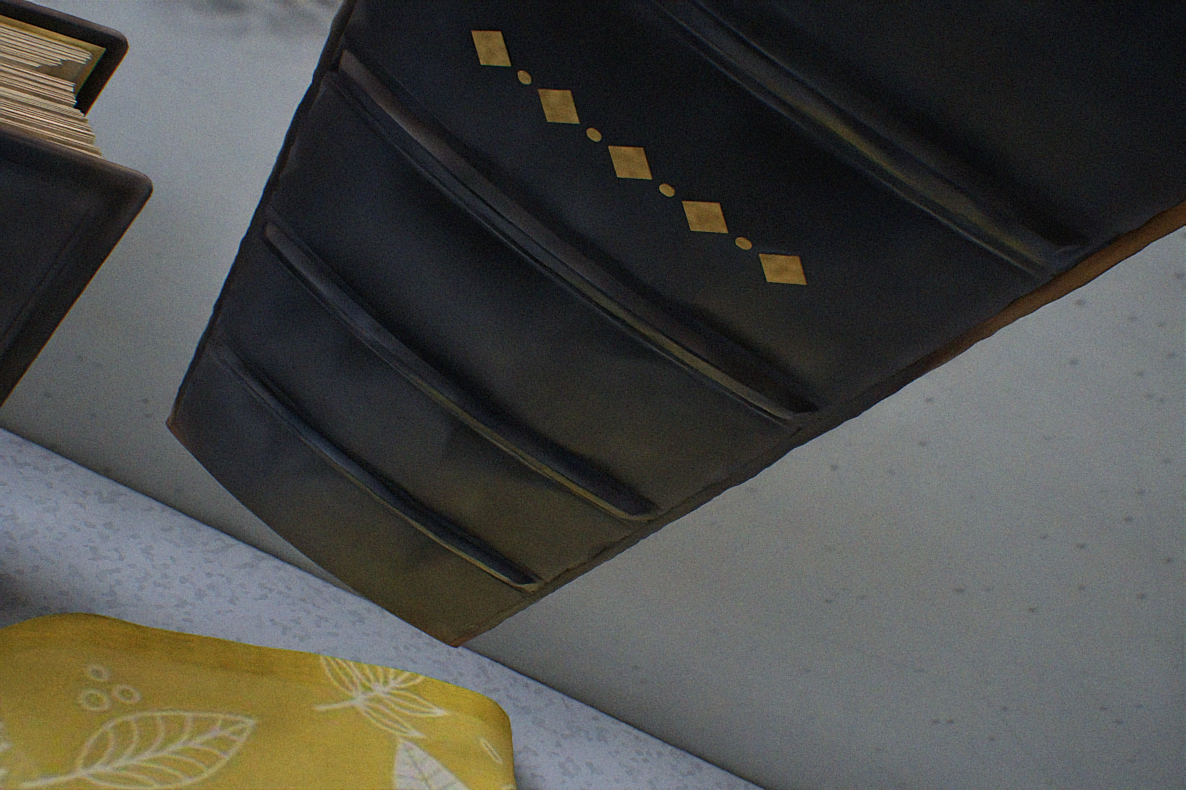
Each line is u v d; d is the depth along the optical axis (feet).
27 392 1.101
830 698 1.165
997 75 0.206
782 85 0.225
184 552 1.101
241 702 0.916
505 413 0.356
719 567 1.107
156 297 1.040
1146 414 0.989
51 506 1.071
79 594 1.018
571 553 0.403
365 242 0.338
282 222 0.361
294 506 0.483
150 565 1.073
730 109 0.238
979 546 1.066
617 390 0.322
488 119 0.278
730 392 0.301
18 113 0.690
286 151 0.340
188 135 0.967
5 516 1.041
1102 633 1.095
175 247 1.016
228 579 1.102
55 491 1.085
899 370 0.270
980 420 1.008
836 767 1.205
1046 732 1.155
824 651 1.139
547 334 0.319
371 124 0.306
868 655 1.136
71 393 1.096
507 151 0.281
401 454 0.406
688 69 0.237
